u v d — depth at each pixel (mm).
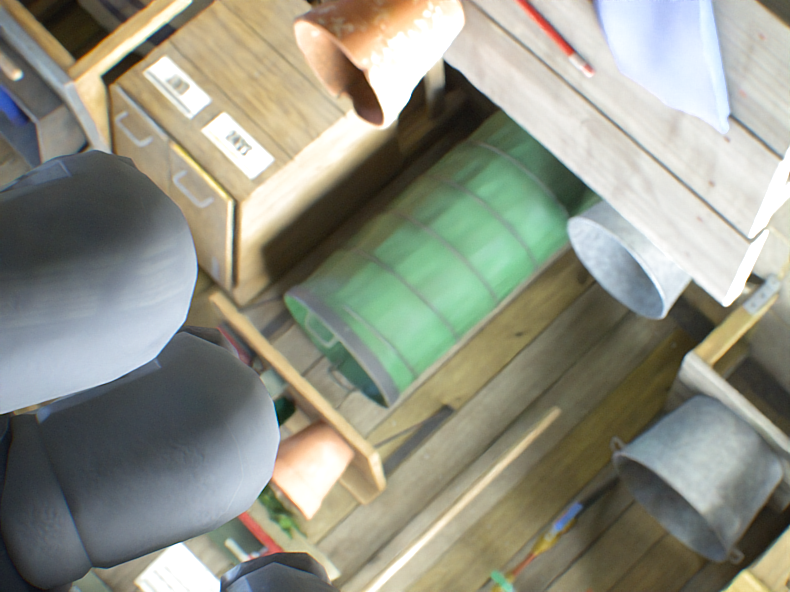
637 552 3429
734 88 999
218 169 3213
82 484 87
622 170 1256
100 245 75
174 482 89
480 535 3434
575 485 3484
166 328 79
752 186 1087
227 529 3403
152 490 88
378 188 3754
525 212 3323
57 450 87
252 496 94
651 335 3627
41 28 3247
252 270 3496
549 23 1151
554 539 3344
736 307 3444
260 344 3223
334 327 3167
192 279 81
